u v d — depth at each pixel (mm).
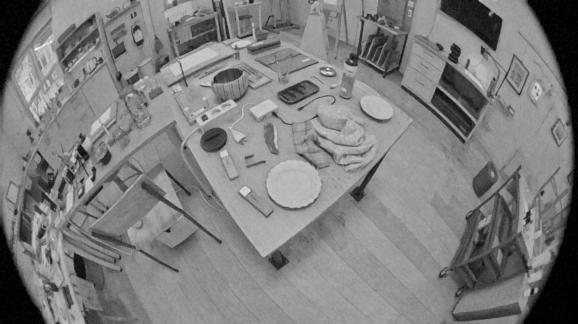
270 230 503
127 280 876
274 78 887
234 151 649
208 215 1274
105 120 771
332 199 550
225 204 545
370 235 1172
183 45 2674
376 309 850
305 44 1788
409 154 1540
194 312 850
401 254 1061
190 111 753
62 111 1073
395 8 1648
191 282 985
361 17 1862
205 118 679
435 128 1743
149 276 952
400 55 2234
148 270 979
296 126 694
